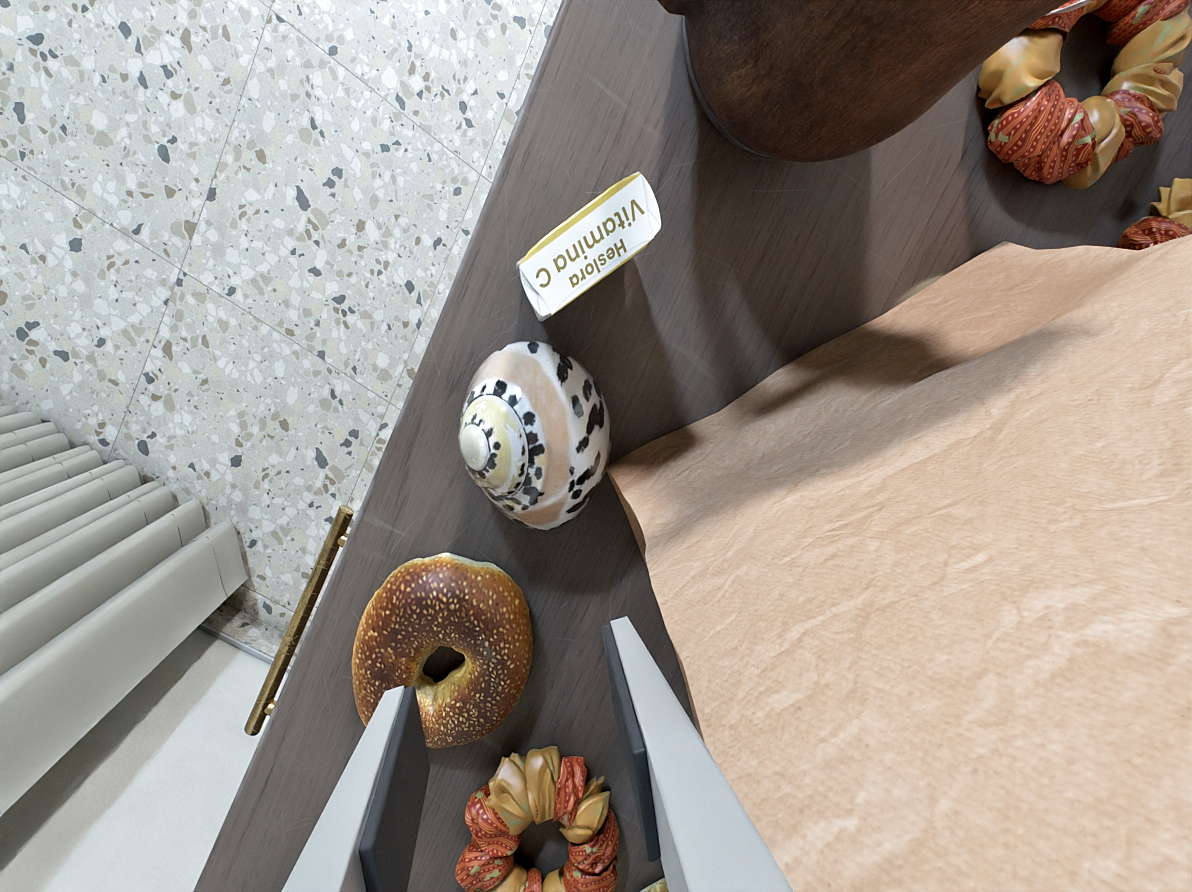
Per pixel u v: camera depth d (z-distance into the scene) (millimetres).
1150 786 94
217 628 1151
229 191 1102
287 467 1185
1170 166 357
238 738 1008
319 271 1135
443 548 353
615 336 343
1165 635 109
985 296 307
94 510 1009
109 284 1110
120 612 882
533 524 320
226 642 1153
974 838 98
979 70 339
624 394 349
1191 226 338
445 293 1161
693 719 385
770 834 115
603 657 373
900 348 295
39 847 760
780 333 352
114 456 1155
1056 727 105
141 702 971
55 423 1138
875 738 117
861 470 208
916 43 191
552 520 314
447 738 346
